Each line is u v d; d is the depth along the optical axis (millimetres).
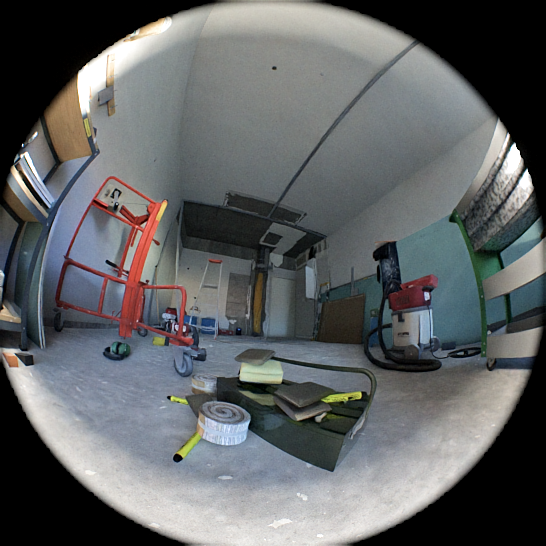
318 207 3401
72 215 454
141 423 186
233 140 1926
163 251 2751
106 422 117
